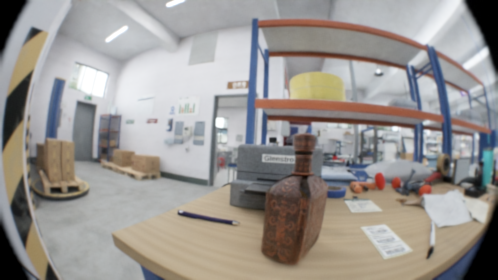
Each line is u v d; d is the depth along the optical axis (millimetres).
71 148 1636
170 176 4202
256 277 167
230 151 8826
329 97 841
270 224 211
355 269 151
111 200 1939
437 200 231
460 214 110
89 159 4498
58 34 2041
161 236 240
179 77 4333
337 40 989
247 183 449
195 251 217
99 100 4648
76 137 3914
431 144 5792
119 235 200
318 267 177
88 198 1693
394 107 689
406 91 5820
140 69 4884
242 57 3871
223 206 447
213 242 253
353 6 2437
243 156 496
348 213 373
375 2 2008
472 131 508
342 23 784
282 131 3923
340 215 367
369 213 347
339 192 527
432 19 1223
